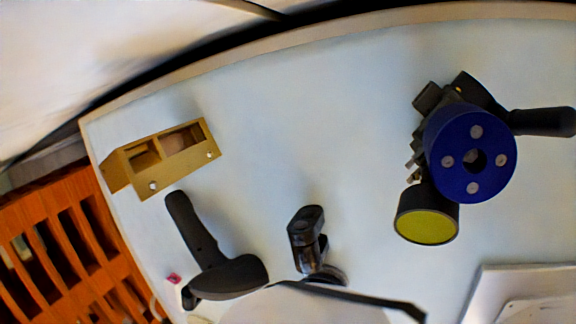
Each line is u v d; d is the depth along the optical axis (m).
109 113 0.335
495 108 0.115
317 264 0.213
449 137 0.095
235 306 0.092
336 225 0.241
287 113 0.220
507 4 0.114
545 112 0.067
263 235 0.286
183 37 0.206
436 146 0.099
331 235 0.248
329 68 0.191
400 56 0.166
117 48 0.168
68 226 1.303
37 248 0.830
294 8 0.196
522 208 0.157
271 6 0.179
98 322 1.357
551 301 0.145
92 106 0.428
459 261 0.199
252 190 0.268
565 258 0.143
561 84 0.113
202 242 0.280
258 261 0.289
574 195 0.128
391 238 0.222
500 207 0.167
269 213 0.270
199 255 0.273
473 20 0.132
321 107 0.206
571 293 0.135
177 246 0.377
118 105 0.318
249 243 0.301
